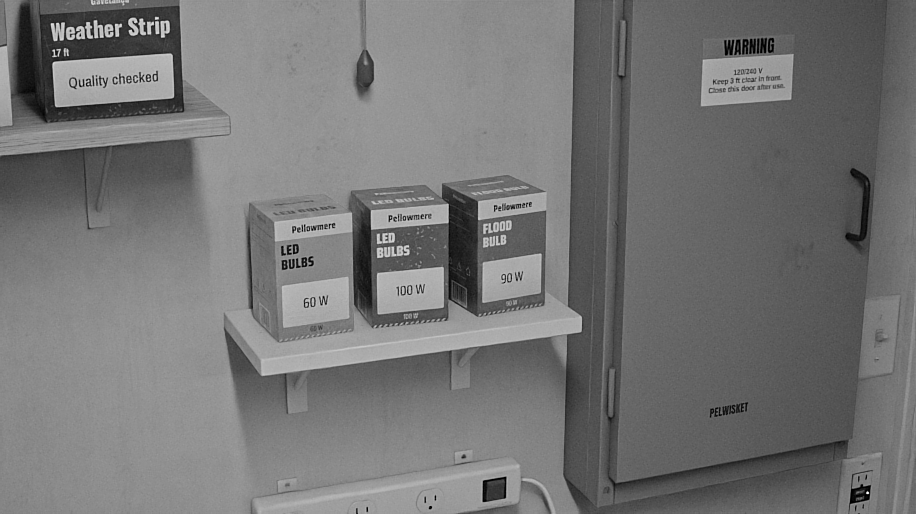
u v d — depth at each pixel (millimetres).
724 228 1782
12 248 1603
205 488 1764
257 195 1689
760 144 1768
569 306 1867
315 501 1785
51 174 1597
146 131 1419
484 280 1684
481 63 1743
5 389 1643
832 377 1905
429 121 1740
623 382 1789
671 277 1773
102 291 1653
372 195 1675
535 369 1882
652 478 1872
